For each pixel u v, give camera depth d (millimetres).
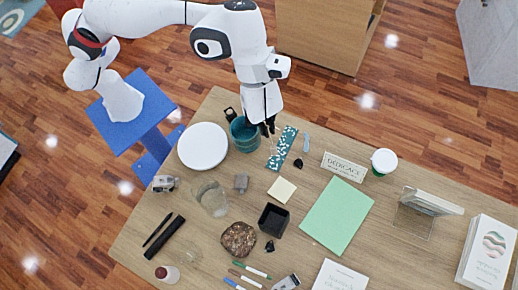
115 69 2524
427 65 2275
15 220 1996
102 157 2163
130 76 1542
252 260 1068
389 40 2410
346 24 1876
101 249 1868
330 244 1059
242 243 1063
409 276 992
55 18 2950
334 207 1115
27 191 2092
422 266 1001
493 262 920
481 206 1066
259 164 1226
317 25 1998
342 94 2220
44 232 1943
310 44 2177
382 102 2164
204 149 1230
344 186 1146
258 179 1199
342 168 1150
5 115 2439
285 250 1074
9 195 2089
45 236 1930
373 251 1043
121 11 731
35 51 2758
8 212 2028
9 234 1951
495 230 966
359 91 2220
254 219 1132
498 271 904
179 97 2332
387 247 1044
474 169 1884
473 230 1010
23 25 2972
